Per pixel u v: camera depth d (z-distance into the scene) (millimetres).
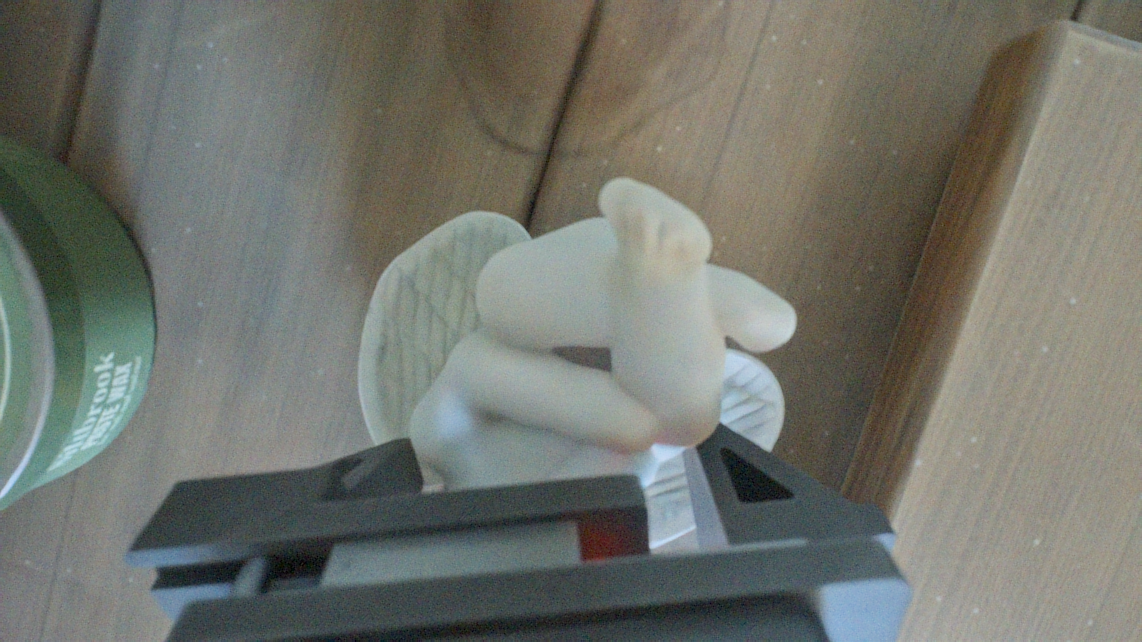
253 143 163
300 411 173
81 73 161
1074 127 131
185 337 170
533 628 79
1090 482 143
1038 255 135
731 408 167
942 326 139
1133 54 129
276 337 170
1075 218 134
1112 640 149
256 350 171
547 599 79
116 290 151
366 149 163
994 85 142
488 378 126
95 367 145
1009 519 144
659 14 160
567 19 160
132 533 178
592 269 113
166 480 176
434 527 93
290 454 175
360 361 161
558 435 138
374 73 161
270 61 160
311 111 162
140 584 180
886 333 173
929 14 161
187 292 168
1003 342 137
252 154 163
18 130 161
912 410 142
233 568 102
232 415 173
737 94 163
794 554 81
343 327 170
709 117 164
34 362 128
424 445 139
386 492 131
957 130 166
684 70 162
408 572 88
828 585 77
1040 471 142
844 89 164
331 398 173
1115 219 134
